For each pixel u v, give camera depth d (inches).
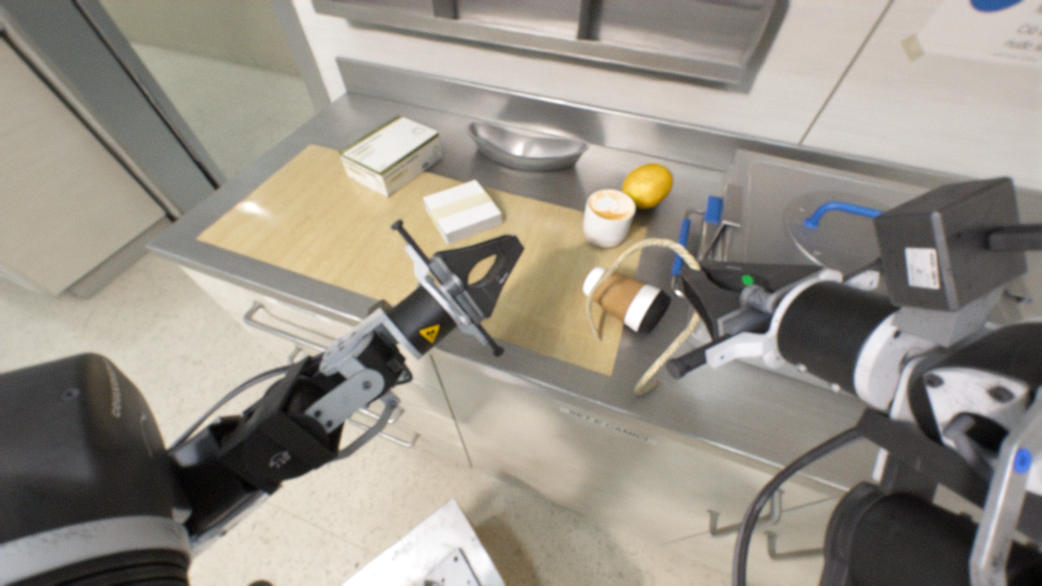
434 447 44.07
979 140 23.76
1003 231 5.85
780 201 20.24
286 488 48.49
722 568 38.99
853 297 8.23
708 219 19.90
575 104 30.27
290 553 44.48
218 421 13.70
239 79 112.13
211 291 28.84
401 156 27.11
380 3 30.09
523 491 48.54
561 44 24.92
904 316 7.00
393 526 46.16
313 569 43.61
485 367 20.32
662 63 23.74
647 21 24.98
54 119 55.22
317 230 25.81
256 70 115.34
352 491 48.36
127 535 5.94
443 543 29.57
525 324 21.56
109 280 67.37
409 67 33.52
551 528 46.19
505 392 23.34
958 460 6.25
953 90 22.47
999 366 5.84
